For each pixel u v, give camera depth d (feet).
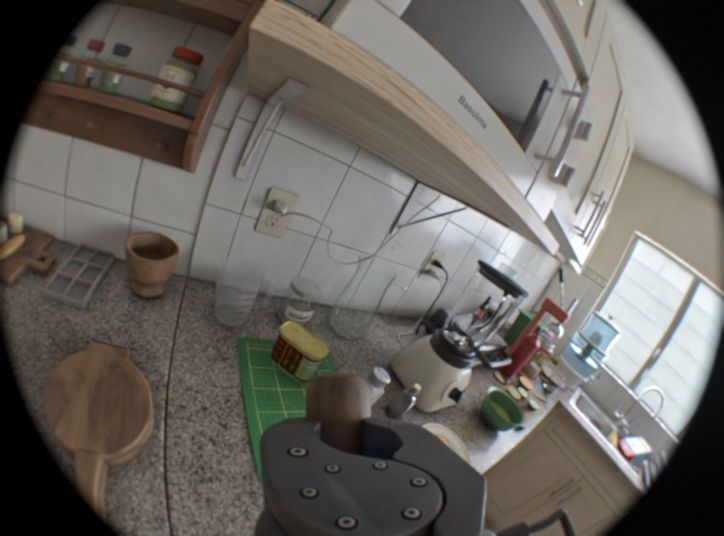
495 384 2.644
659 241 3.050
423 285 3.059
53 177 0.917
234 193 1.692
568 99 0.921
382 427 0.365
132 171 1.276
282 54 0.455
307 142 1.732
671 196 2.794
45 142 0.765
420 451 0.254
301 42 0.392
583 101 0.769
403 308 3.120
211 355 1.345
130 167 1.256
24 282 0.663
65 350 0.685
